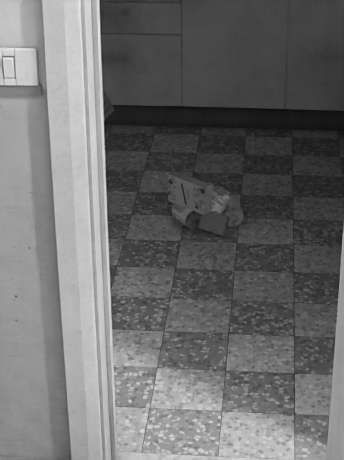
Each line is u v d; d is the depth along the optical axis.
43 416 2.658
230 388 3.128
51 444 2.695
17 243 2.447
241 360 3.255
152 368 3.222
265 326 3.422
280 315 3.478
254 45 4.641
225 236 3.964
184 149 4.680
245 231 3.997
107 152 4.660
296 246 3.890
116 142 4.757
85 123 2.299
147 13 4.620
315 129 4.860
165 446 2.895
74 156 2.320
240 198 4.247
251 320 3.454
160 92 4.775
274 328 3.411
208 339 3.359
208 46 4.662
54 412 2.649
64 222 2.391
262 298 3.573
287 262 3.787
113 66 4.741
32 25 2.216
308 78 4.685
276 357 3.266
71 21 2.189
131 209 4.168
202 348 3.315
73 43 2.210
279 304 3.538
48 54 2.221
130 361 3.256
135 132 4.857
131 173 4.464
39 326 2.541
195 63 4.701
